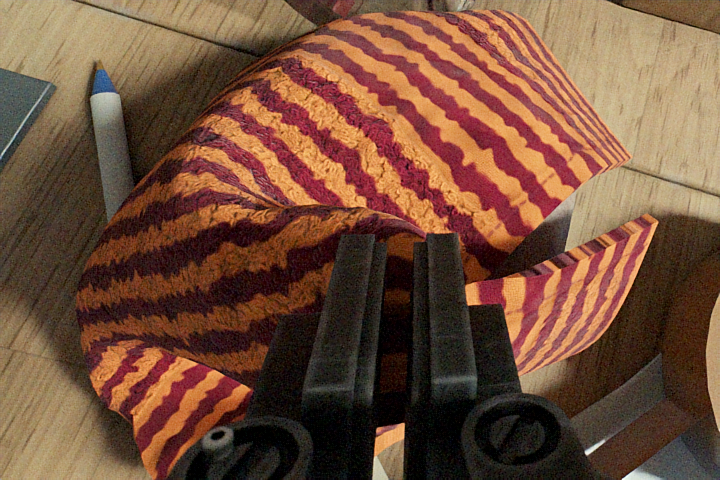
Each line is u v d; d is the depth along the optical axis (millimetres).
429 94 177
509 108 182
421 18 202
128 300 156
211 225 127
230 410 196
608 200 268
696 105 294
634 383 242
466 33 203
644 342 250
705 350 205
